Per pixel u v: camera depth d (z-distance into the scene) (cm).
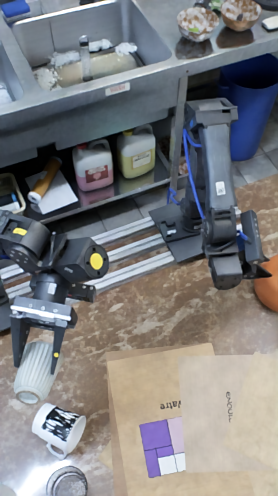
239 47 178.9
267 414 111.2
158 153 236.8
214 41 182.0
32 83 168.2
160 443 107.5
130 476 103.8
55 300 81.4
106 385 114.7
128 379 115.3
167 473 104.3
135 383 114.8
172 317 124.3
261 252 103.8
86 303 126.2
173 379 115.3
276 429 109.5
